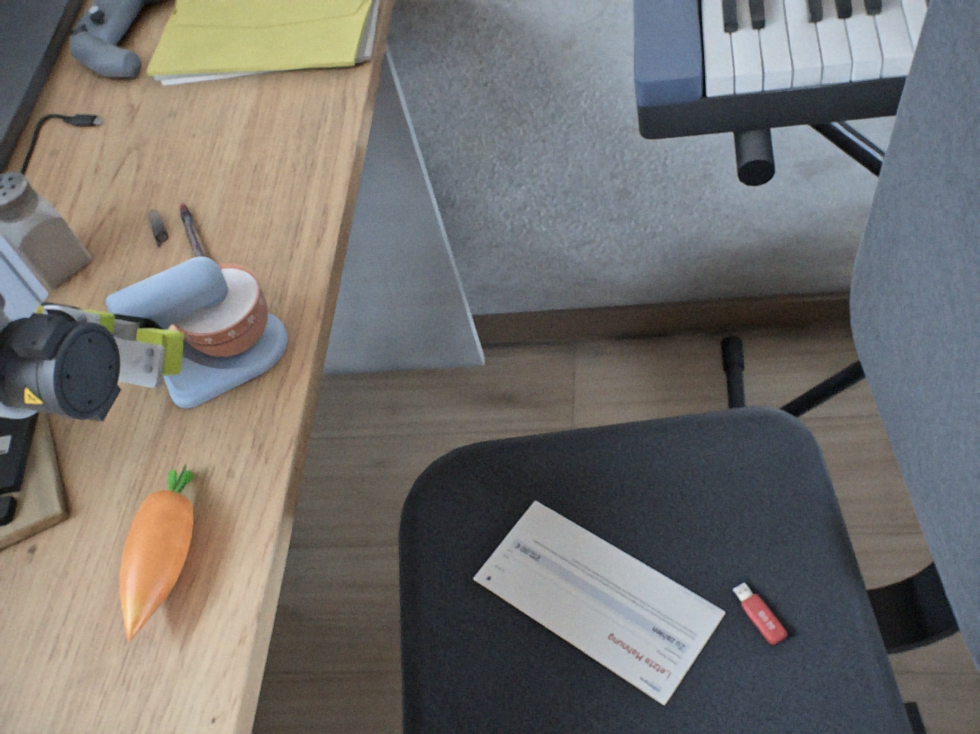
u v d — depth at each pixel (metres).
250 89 1.084
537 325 1.745
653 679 0.929
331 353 1.762
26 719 0.715
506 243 1.615
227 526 0.777
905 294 0.778
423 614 1.005
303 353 0.863
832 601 0.946
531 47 1.328
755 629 0.942
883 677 0.906
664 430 1.079
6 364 0.609
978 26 0.631
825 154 1.440
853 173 1.464
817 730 0.884
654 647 0.945
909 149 0.745
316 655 1.511
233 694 0.699
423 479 1.099
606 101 1.388
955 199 0.681
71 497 0.817
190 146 1.046
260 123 1.049
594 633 0.962
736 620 0.950
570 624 0.971
